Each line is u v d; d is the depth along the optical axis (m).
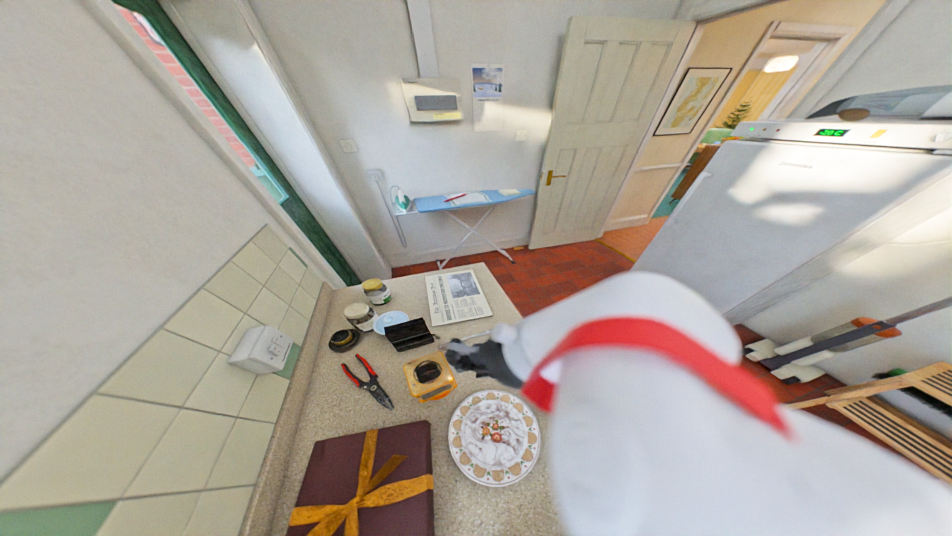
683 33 1.379
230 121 1.002
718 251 1.088
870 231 0.792
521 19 1.260
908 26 0.849
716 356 0.096
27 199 0.243
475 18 1.208
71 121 0.297
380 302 0.768
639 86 1.555
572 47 1.305
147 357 0.291
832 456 0.078
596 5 1.304
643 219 2.921
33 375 0.214
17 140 0.249
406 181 1.739
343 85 1.255
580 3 1.279
